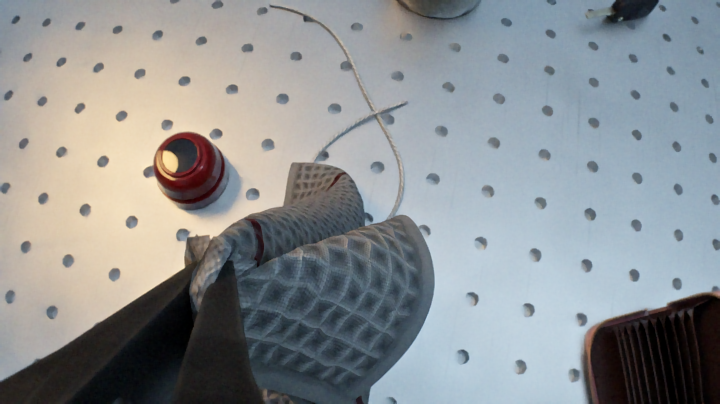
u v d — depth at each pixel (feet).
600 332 1.387
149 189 1.494
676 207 1.532
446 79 1.650
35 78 1.616
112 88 1.606
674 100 1.671
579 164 1.568
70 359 0.220
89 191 1.485
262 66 1.644
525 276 1.445
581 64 1.697
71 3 1.729
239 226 0.424
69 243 1.429
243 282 0.361
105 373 0.218
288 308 0.401
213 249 0.318
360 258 0.485
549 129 1.605
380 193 1.513
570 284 1.440
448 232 1.481
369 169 1.537
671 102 1.668
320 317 0.436
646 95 1.670
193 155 1.365
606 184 1.549
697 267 1.467
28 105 1.579
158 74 1.626
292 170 1.496
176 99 1.596
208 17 1.707
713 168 1.588
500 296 1.424
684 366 1.202
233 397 0.204
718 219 1.524
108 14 1.709
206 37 1.678
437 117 1.602
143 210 1.472
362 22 1.715
